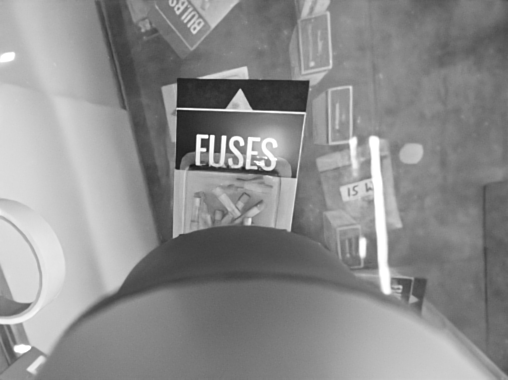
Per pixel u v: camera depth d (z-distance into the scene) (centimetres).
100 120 48.8
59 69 42.0
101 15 56.1
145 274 7.3
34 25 38.4
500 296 99.9
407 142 94.7
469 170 93.3
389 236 55.6
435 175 95.4
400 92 91.8
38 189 33.4
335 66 50.6
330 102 40.5
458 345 35.6
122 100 59.3
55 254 19.8
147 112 58.9
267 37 51.5
